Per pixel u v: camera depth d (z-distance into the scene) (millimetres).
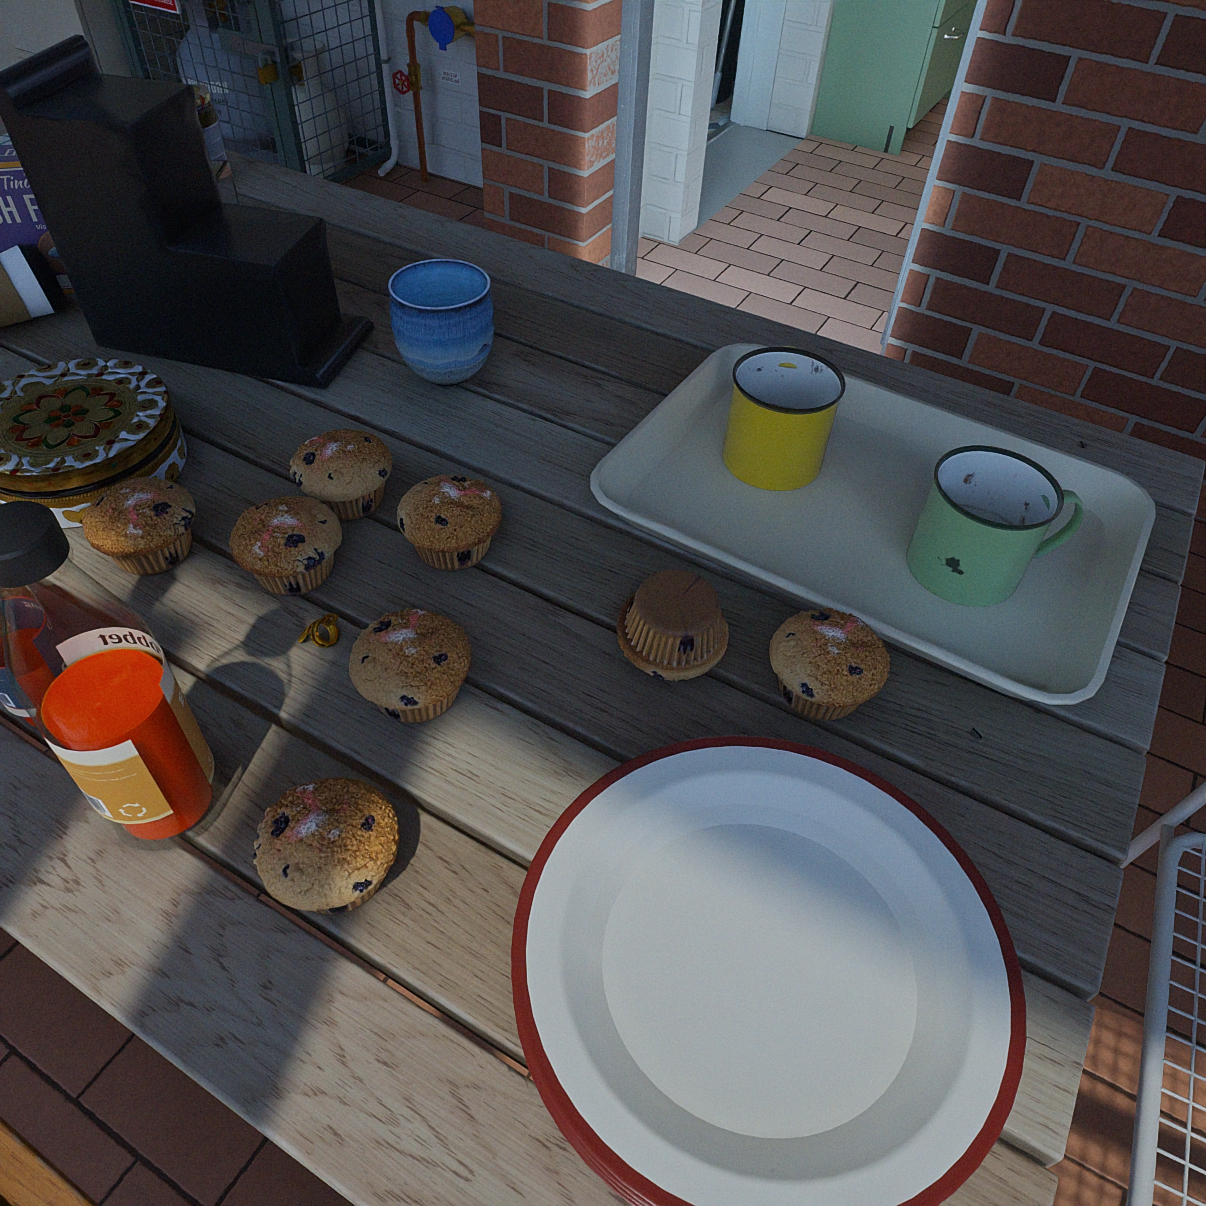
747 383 740
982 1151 376
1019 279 1769
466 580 658
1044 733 584
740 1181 367
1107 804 550
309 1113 422
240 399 797
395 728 570
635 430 737
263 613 630
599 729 575
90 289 797
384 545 680
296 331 783
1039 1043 454
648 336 890
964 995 425
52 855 503
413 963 471
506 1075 436
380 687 538
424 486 657
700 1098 407
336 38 2760
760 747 510
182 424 773
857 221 2767
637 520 665
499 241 1014
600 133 2095
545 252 1000
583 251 2248
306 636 617
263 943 475
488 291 765
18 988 1162
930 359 1965
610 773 494
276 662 601
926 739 578
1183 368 1716
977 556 618
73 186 723
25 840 509
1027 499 653
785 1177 371
